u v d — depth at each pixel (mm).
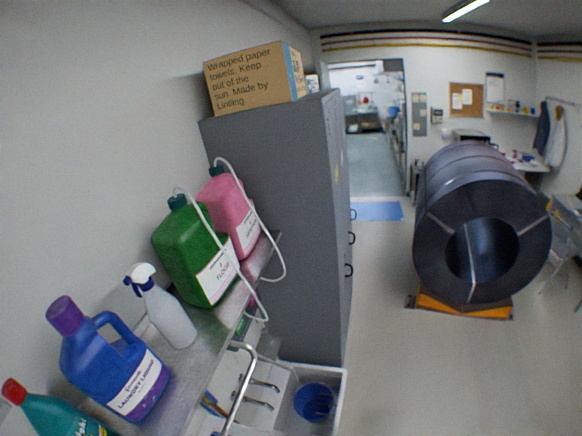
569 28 876
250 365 528
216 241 589
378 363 1606
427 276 1795
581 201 1400
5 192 258
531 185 2588
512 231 1382
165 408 379
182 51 696
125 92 512
